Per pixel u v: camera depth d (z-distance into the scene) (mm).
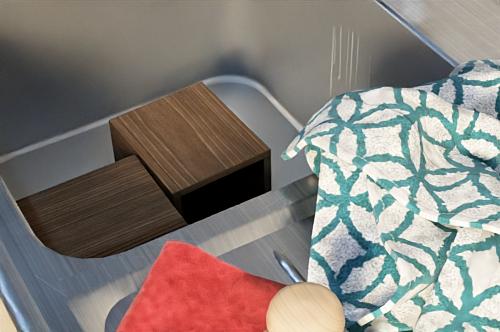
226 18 1125
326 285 651
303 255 690
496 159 695
